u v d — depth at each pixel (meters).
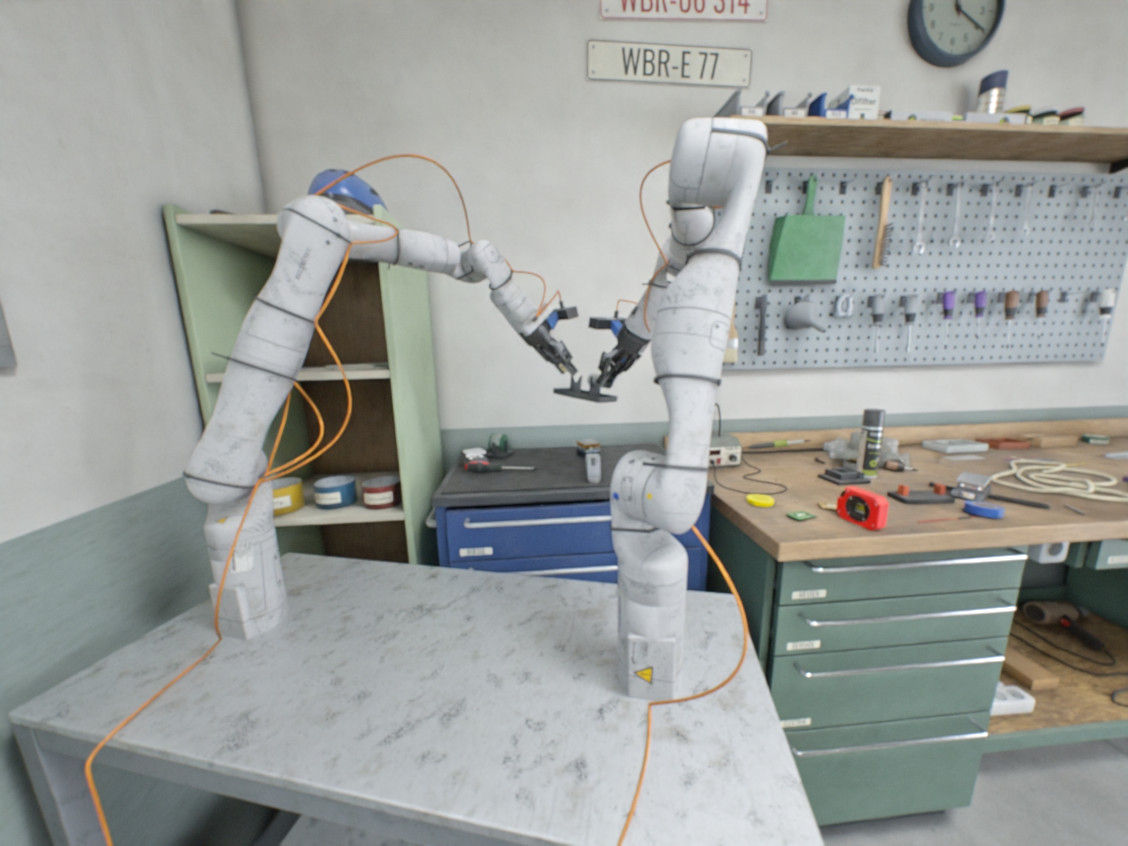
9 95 0.610
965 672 0.946
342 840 0.808
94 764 0.694
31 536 0.619
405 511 1.021
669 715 0.522
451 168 1.237
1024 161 1.380
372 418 1.352
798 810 0.412
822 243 1.301
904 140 1.220
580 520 0.936
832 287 1.382
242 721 0.526
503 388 1.379
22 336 0.617
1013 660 1.340
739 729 0.501
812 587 0.865
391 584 0.833
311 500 1.128
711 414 0.499
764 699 0.543
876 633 0.902
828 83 1.281
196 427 0.936
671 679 0.534
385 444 1.373
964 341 1.460
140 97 0.824
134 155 0.807
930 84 1.307
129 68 0.803
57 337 0.664
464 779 0.449
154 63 0.859
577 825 0.403
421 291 1.202
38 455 0.632
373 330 1.300
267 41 1.137
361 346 1.306
